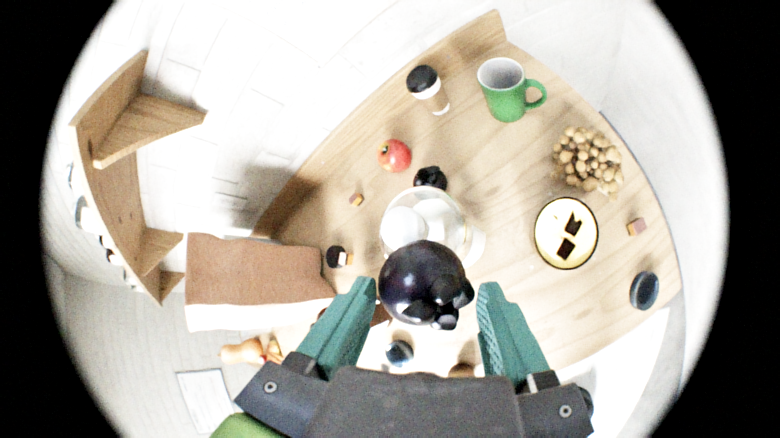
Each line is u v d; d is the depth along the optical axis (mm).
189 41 140
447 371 291
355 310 89
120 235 190
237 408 907
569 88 222
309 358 57
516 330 63
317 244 567
